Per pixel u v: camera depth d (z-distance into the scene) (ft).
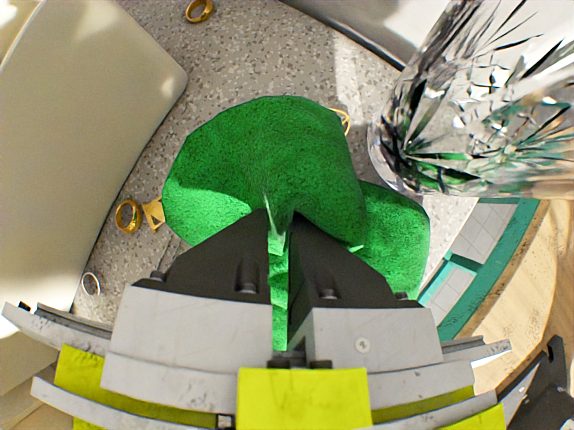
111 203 0.542
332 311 0.247
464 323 0.628
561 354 0.509
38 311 0.212
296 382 0.164
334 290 0.294
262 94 0.531
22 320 0.181
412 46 0.440
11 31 0.433
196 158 0.395
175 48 0.539
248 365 0.199
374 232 0.453
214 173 0.416
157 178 0.555
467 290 0.710
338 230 0.390
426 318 0.256
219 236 0.339
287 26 0.520
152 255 0.564
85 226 0.490
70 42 0.215
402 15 0.376
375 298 0.279
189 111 0.543
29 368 0.444
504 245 0.661
